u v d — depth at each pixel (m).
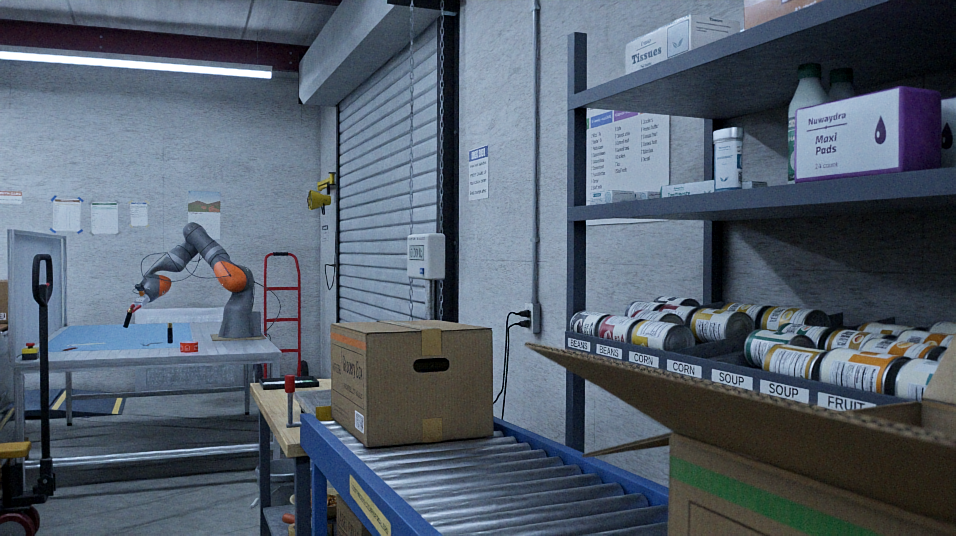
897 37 1.184
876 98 1.018
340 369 1.971
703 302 1.992
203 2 5.277
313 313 7.260
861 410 0.699
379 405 1.723
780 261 1.790
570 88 1.819
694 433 0.559
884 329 1.240
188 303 6.839
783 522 0.502
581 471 1.536
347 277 5.930
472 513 1.268
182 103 6.785
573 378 1.817
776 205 1.175
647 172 2.285
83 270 6.513
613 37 2.462
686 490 0.593
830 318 1.594
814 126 1.120
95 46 5.776
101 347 4.222
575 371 0.557
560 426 2.811
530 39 3.029
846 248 1.611
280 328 7.147
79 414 5.674
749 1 1.262
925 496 0.362
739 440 0.484
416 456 1.640
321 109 7.191
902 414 0.722
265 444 3.011
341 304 6.105
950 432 0.706
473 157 3.594
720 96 1.662
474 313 3.599
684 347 1.476
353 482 1.473
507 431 1.873
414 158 4.281
